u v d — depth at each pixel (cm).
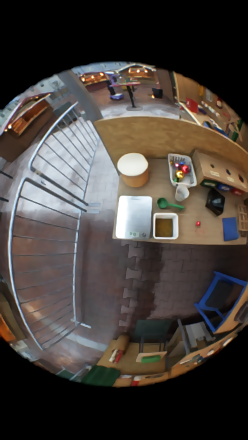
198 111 59.9
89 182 173.2
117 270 142.8
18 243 203.5
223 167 38.5
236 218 44.0
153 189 60.5
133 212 59.3
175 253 129.2
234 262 98.6
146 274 133.6
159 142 49.7
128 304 131.5
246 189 31.8
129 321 125.7
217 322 61.9
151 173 62.1
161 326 111.4
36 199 202.8
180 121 30.1
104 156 176.0
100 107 228.4
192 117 61.5
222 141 26.7
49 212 185.2
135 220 58.5
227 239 43.9
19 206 222.4
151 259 135.4
